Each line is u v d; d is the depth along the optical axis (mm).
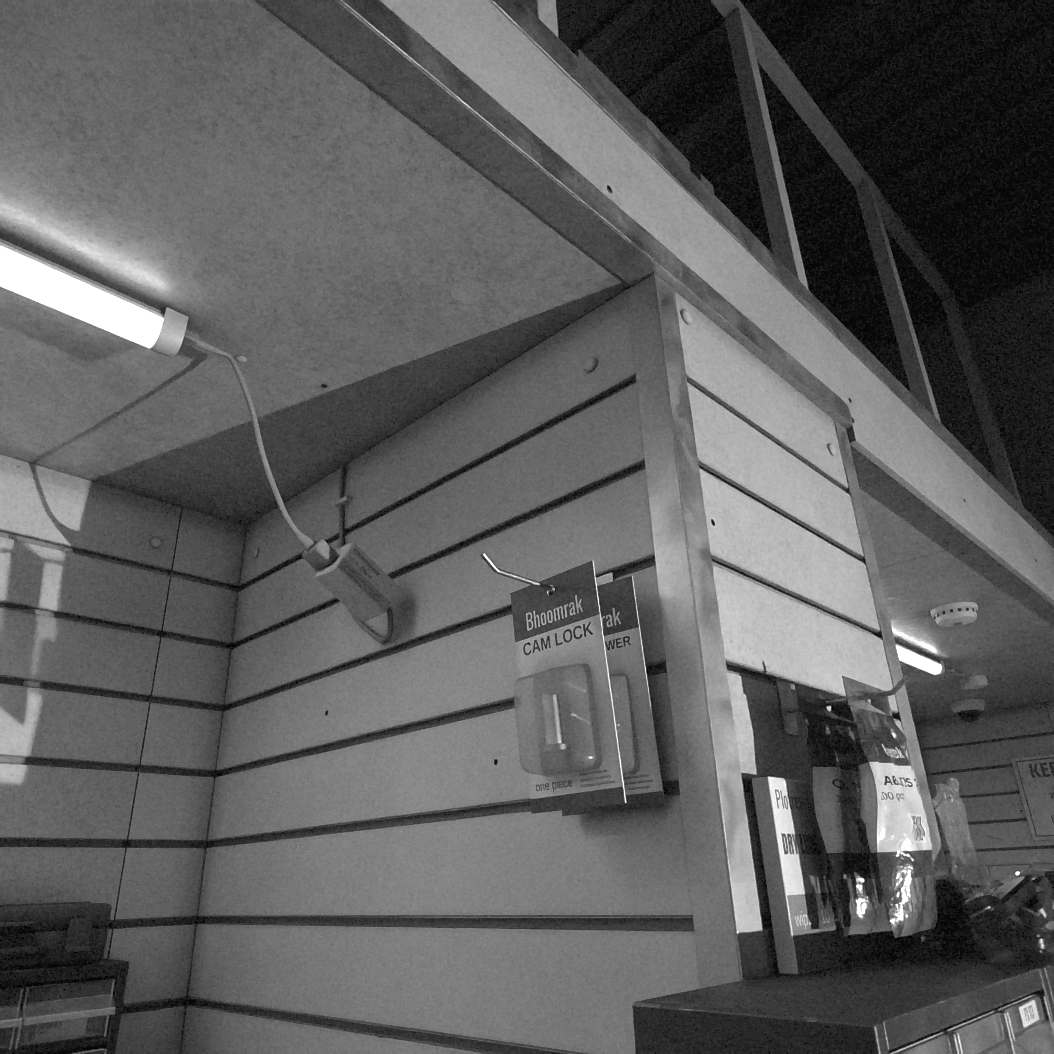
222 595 1315
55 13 575
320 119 661
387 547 1053
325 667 1078
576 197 741
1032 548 1847
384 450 1128
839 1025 399
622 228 789
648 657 706
